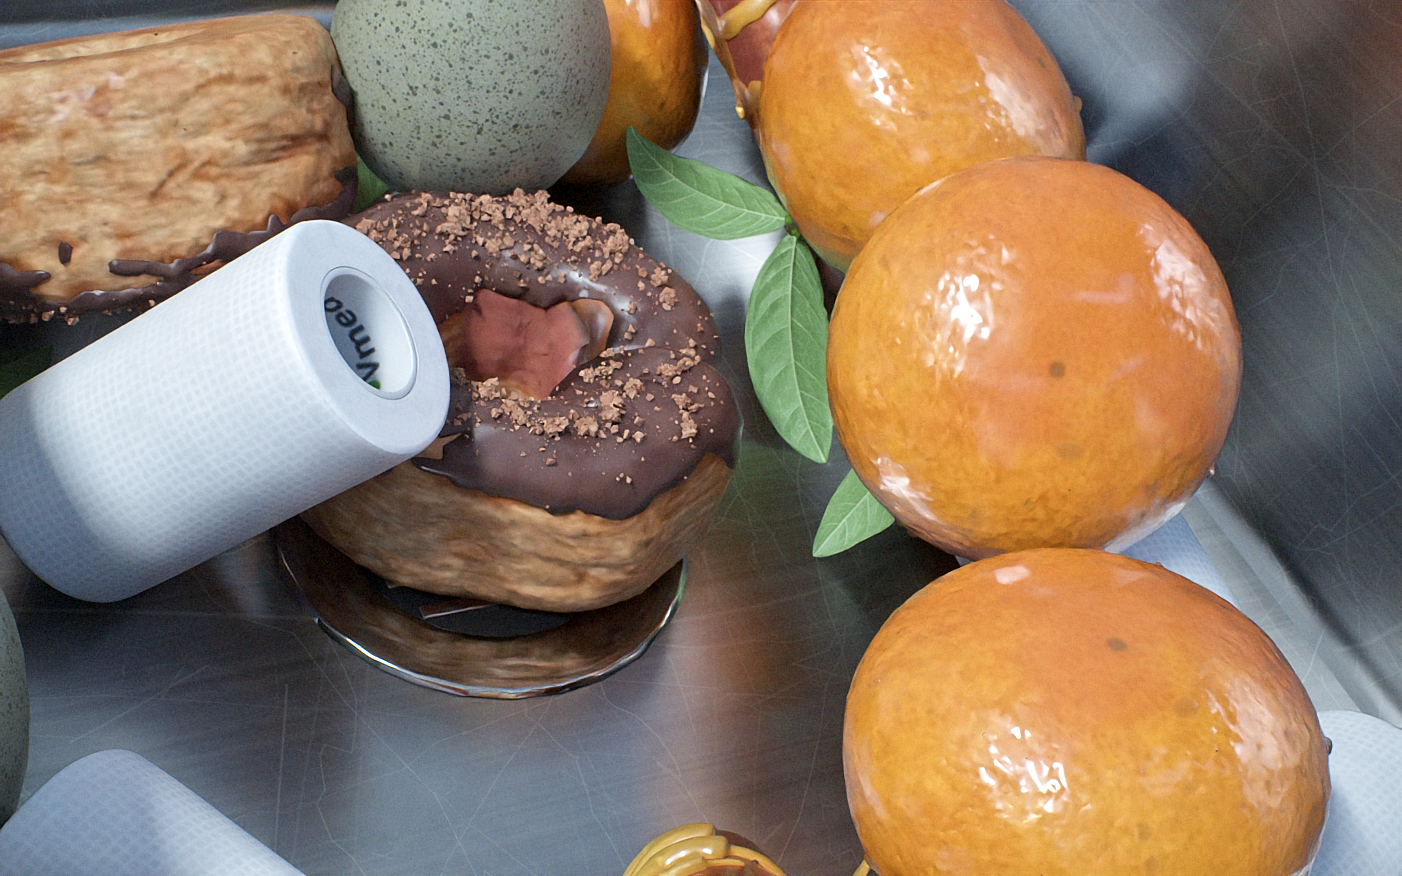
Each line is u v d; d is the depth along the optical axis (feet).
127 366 1.211
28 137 1.289
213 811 1.096
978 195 1.259
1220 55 1.598
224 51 1.317
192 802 1.088
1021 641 1.066
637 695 1.372
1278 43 1.547
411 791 1.280
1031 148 1.406
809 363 1.577
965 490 1.242
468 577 1.363
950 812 1.035
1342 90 1.499
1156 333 1.236
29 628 1.299
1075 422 1.224
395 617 1.366
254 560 1.378
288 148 1.351
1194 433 1.256
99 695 1.277
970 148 1.381
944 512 1.256
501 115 1.402
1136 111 1.684
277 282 1.166
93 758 1.078
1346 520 1.536
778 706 1.393
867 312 1.259
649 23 1.589
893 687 1.083
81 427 1.222
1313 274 1.540
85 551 1.248
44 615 1.309
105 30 1.727
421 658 1.347
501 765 1.309
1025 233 1.238
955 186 1.273
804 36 1.419
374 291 1.241
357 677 1.331
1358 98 1.487
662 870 1.152
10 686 1.105
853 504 1.498
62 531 1.242
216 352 1.175
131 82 1.287
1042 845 1.014
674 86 1.622
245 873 1.054
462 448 1.295
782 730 1.380
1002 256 1.233
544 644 1.379
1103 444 1.230
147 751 1.257
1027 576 1.114
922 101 1.375
